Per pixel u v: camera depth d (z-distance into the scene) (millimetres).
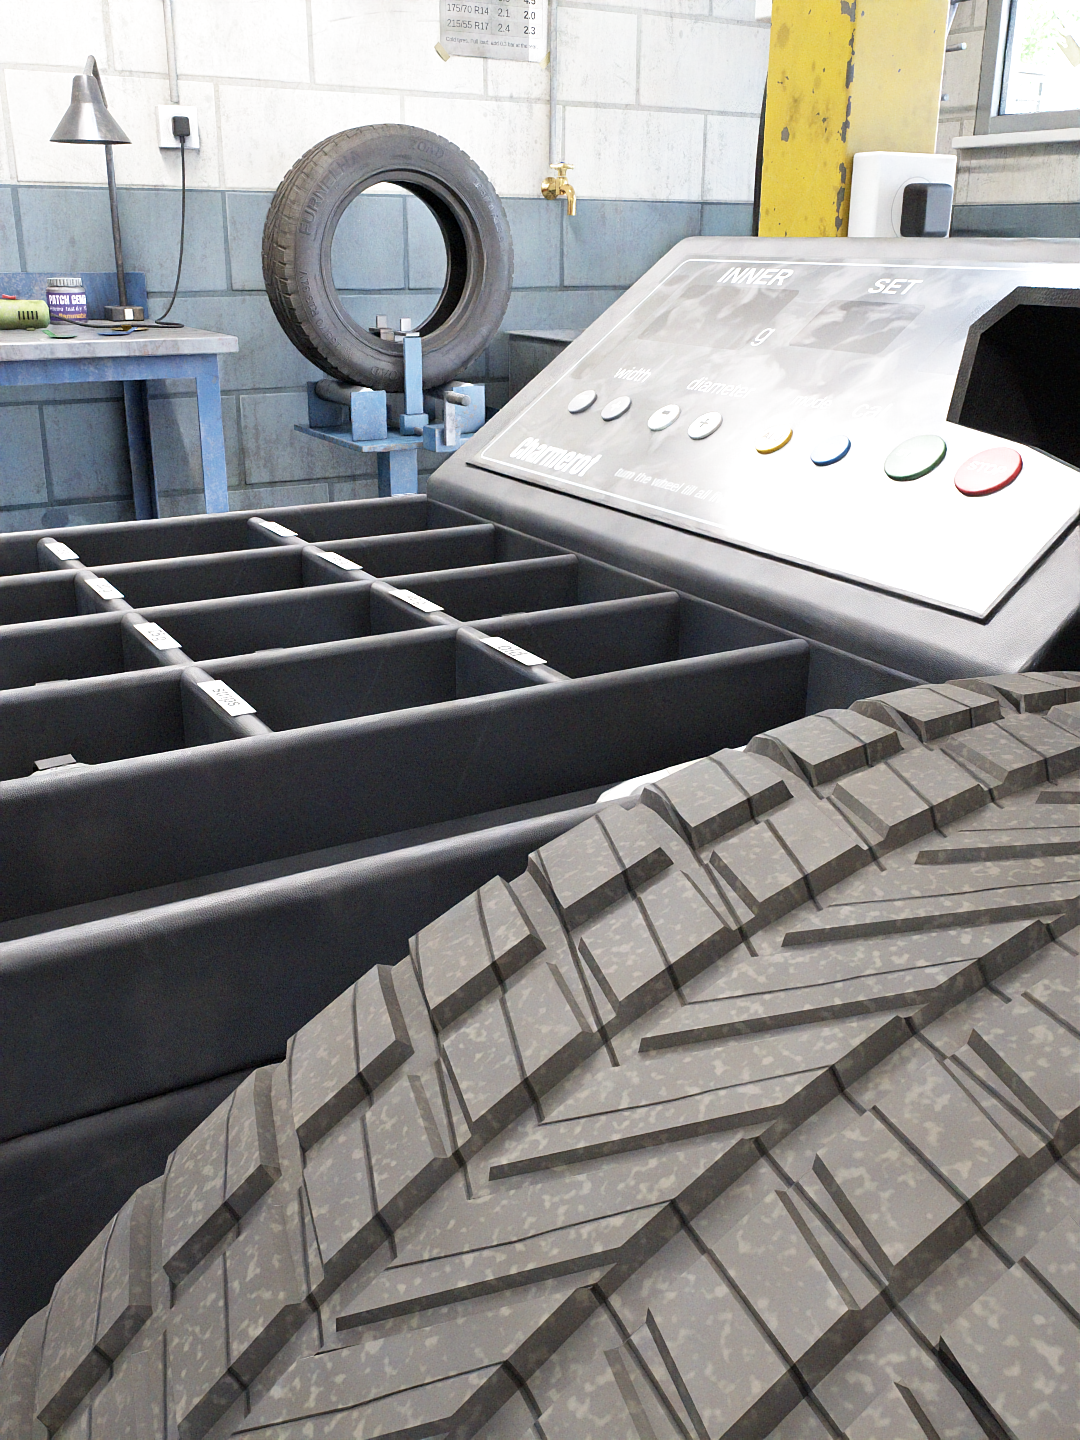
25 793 437
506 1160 209
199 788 467
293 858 492
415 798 514
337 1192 221
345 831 502
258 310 3147
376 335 3041
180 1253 232
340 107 3108
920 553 579
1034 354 406
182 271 3034
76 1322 238
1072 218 3491
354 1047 248
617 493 755
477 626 623
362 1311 201
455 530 824
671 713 567
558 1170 207
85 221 2901
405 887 380
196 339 2463
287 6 2985
